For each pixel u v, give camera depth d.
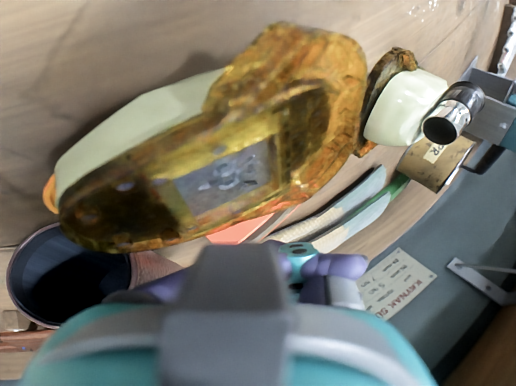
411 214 0.275
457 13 0.227
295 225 0.201
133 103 0.104
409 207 0.291
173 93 0.101
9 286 0.074
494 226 0.158
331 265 0.051
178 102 0.094
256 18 0.124
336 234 0.186
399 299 0.138
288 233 0.192
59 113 0.105
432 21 0.198
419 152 0.260
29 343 0.110
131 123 0.090
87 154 0.083
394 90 0.161
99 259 0.132
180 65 0.117
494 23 0.360
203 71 0.122
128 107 0.102
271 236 0.193
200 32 0.117
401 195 0.325
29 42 0.096
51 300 0.082
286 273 0.057
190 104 0.090
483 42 0.335
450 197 0.272
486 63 0.409
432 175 0.226
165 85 0.118
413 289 0.142
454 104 0.130
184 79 0.117
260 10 0.124
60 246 0.117
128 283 0.076
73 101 0.106
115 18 0.104
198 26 0.116
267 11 0.125
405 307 0.121
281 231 0.197
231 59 0.124
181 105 0.091
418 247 0.214
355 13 0.149
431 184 0.224
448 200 0.269
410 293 0.138
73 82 0.104
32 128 0.103
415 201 0.296
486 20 0.313
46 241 0.112
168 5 0.108
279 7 0.127
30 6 0.093
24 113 0.101
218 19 0.118
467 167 0.288
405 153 0.278
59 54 0.100
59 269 0.110
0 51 0.093
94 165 0.075
